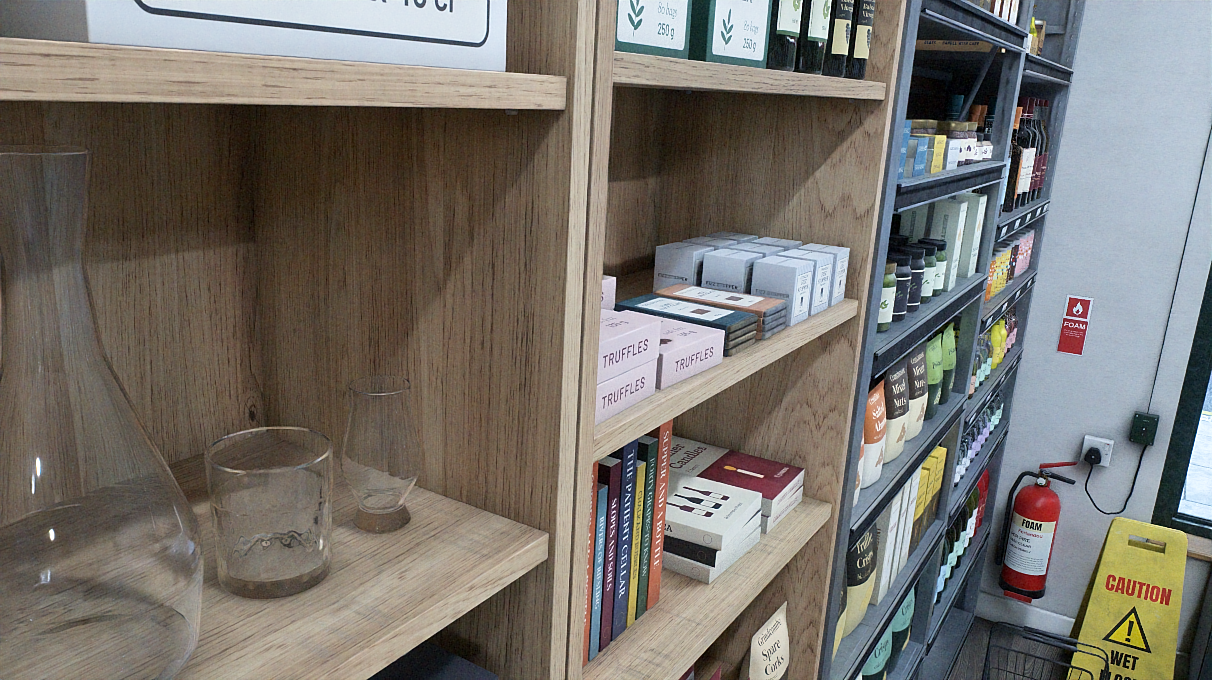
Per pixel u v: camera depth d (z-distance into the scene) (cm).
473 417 73.0
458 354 72.6
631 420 79.2
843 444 137.5
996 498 333.1
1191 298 288.4
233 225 81.0
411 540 68.8
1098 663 289.3
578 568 74.9
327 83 45.2
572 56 61.5
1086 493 316.4
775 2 95.0
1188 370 304.0
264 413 87.6
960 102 220.7
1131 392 302.7
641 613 107.5
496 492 73.3
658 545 108.0
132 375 75.5
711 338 93.9
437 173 70.0
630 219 139.4
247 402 85.8
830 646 154.1
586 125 63.9
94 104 68.9
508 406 70.8
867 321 136.7
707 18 81.2
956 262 194.9
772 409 142.6
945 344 211.1
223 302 81.6
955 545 277.1
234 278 82.1
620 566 100.5
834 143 129.2
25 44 33.4
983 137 202.5
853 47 118.1
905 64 127.5
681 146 142.0
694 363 91.9
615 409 79.6
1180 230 286.4
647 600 108.4
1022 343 304.0
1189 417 306.5
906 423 181.3
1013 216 237.0
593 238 67.4
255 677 52.3
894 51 122.4
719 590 114.1
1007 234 229.2
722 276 118.0
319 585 62.1
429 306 73.2
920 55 218.7
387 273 75.0
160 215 75.0
